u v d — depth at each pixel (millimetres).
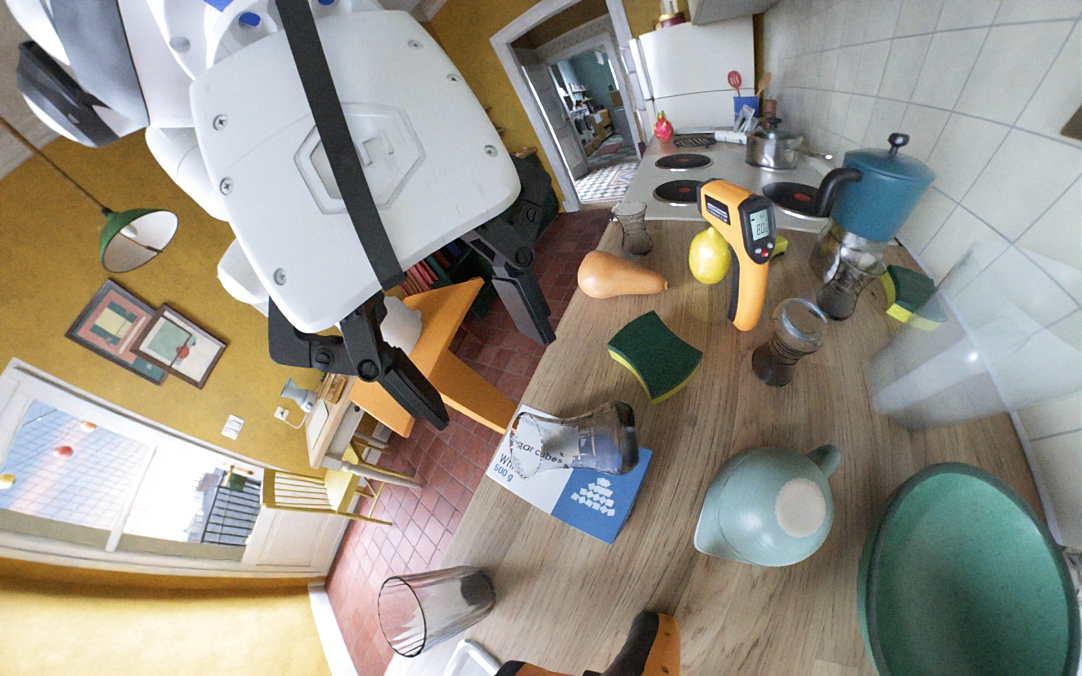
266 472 684
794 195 281
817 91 213
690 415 200
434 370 373
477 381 629
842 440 108
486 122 61
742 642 63
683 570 120
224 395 607
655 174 534
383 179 51
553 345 320
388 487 1350
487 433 1340
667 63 602
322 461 728
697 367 214
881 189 75
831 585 56
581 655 97
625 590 127
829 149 254
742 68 462
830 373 142
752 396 178
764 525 81
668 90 720
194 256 411
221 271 137
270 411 854
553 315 1694
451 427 1467
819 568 68
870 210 94
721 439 173
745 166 416
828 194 116
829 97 187
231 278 148
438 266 1526
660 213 406
